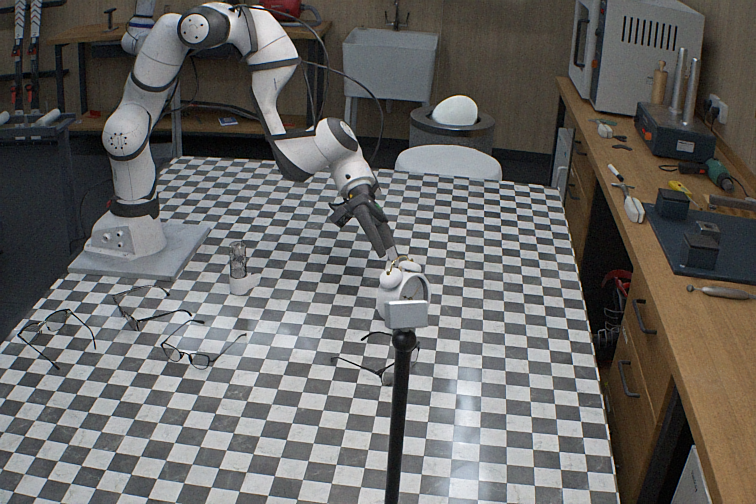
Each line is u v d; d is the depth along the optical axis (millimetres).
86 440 1387
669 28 3053
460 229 2220
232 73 5226
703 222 2207
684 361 1673
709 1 3153
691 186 2641
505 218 2304
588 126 3149
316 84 5224
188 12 1600
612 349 3085
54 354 1612
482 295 1906
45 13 5029
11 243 4030
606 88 3250
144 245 1957
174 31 1677
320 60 5060
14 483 1272
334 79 5193
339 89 5229
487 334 1758
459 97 3483
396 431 932
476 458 1407
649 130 2911
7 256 3898
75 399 1486
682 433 1862
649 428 1933
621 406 2251
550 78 5028
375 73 4571
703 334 1776
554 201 2445
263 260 2007
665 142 2829
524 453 1422
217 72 5229
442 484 1346
